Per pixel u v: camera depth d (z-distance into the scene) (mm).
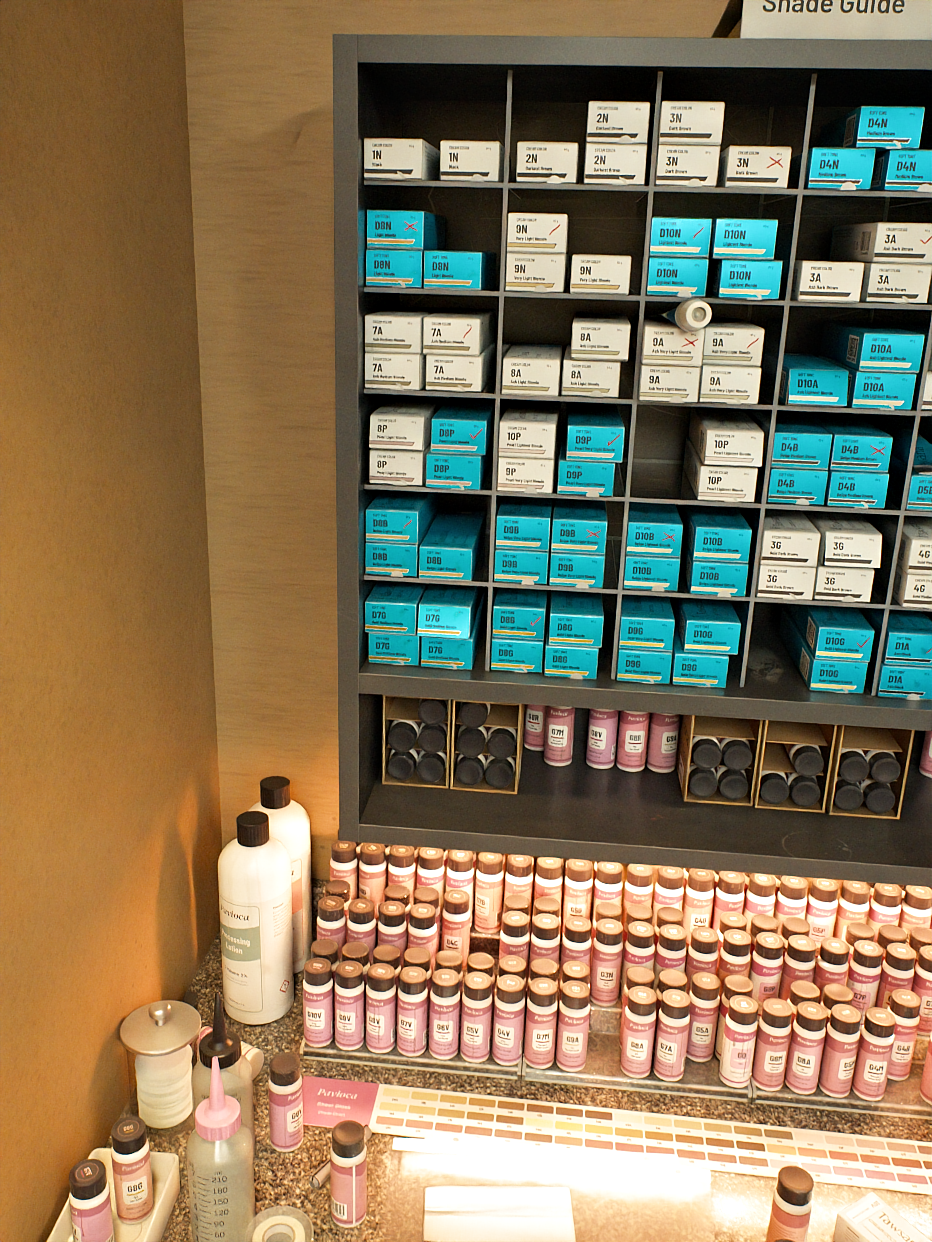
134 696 1115
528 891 1307
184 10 1135
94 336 972
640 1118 1157
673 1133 1138
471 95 1081
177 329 1174
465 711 1183
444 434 1021
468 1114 1156
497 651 1088
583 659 1072
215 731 1390
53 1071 977
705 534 1025
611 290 971
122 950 1123
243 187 1184
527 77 959
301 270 1205
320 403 1250
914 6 860
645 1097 1187
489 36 889
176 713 1242
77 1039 1025
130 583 1087
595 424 1006
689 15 1089
